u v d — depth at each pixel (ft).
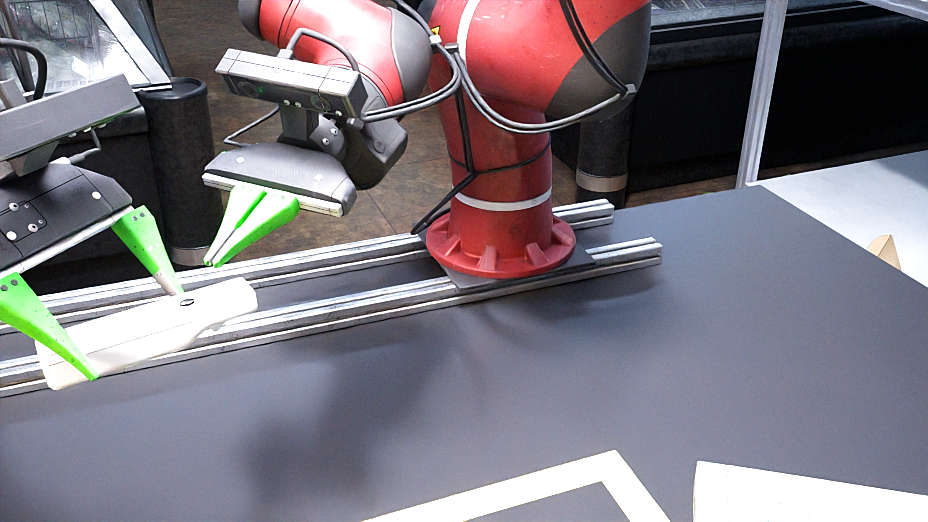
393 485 3.005
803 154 11.504
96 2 7.895
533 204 3.949
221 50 15.918
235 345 3.671
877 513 2.743
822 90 10.867
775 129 10.916
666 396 3.416
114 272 8.922
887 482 3.023
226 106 13.437
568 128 10.885
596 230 4.595
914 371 3.557
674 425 3.270
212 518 2.882
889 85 11.222
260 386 3.474
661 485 3.005
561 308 3.954
